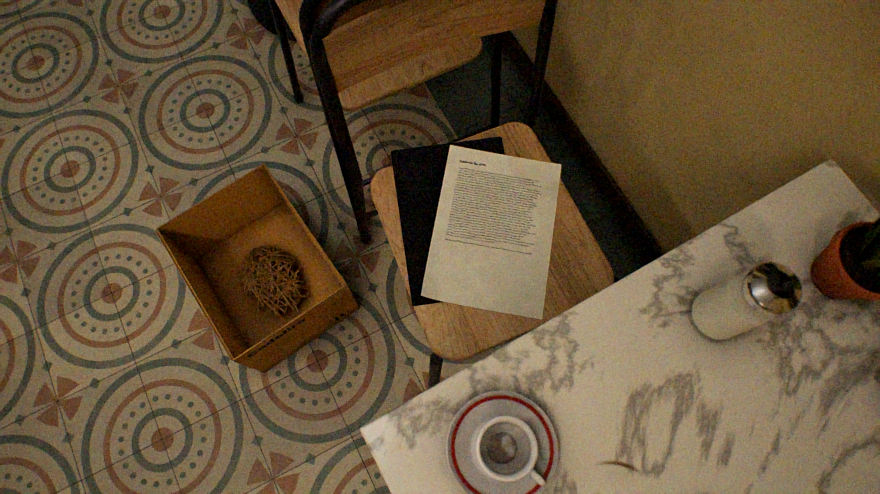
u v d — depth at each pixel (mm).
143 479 1290
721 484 607
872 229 605
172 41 1690
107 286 1440
